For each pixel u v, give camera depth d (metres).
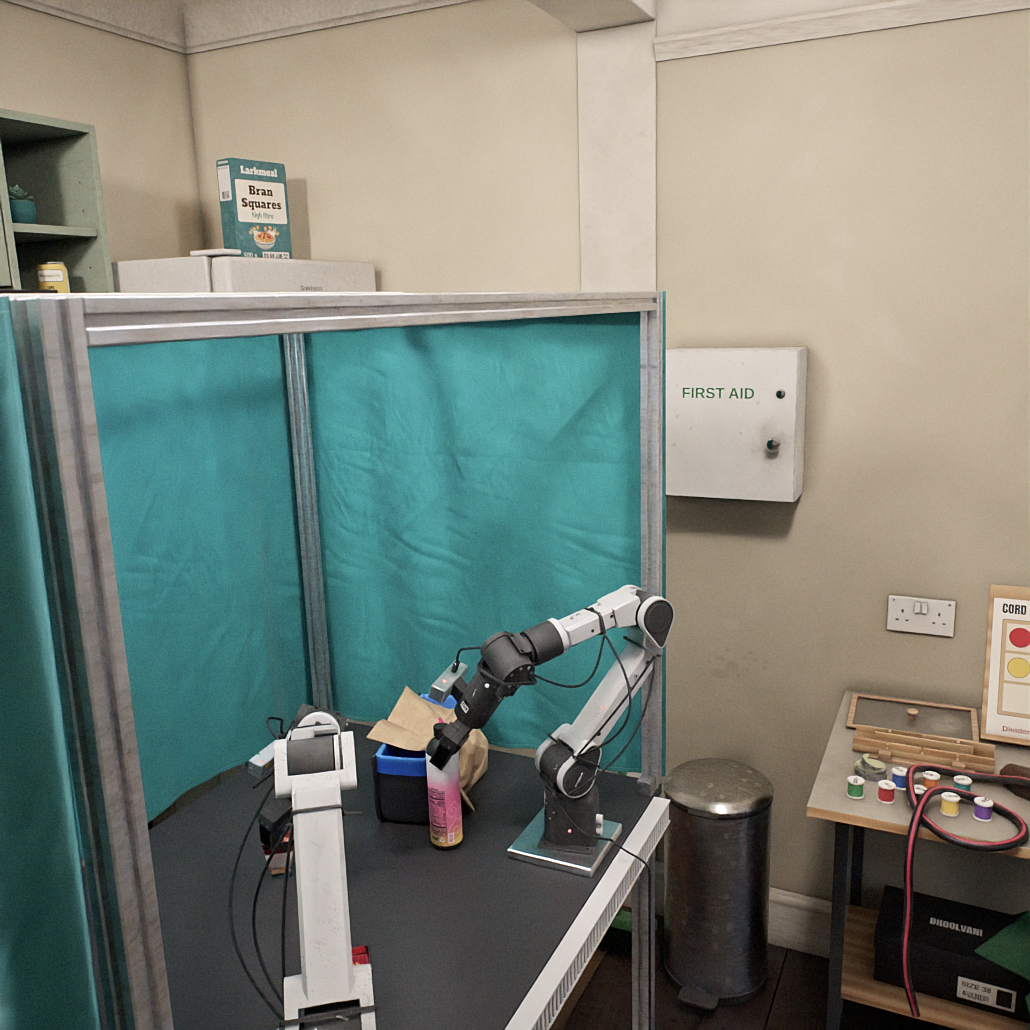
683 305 2.334
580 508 1.722
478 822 1.637
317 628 1.999
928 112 2.023
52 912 0.624
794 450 2.162
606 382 1.658
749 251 2.240
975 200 2.019
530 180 2.437
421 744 1.649
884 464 2.208
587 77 2.314
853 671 2.339
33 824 0.608
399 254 2.647
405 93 2.538
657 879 2.684
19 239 2.221
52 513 0.566
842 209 2.134
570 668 1.798
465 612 1.892
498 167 2.467
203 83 2.813
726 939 2.314
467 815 1.660
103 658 0.592
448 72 2.473
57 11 2.412
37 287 2.331
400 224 2.626
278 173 2.578
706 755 2.558
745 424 2.197
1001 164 1.985
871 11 2.013
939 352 2.109
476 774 1.740
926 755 1.953
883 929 2.107
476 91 2.450
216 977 1.276
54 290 1.942
